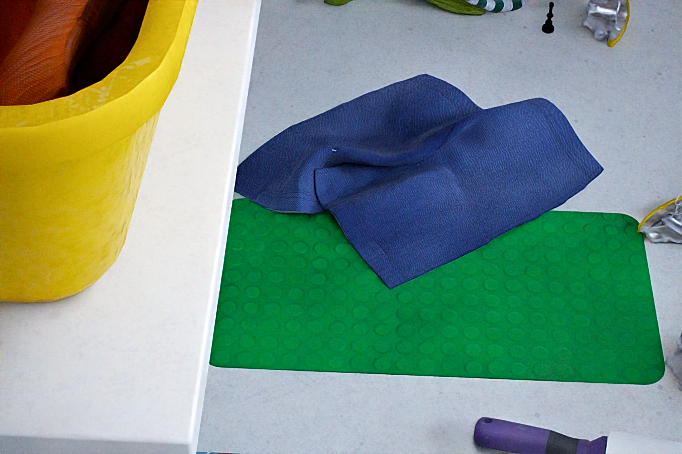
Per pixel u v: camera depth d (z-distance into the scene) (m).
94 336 0.561
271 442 1.295
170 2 0.502
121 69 0.473
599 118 1.654
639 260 1.476
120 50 0.605
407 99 1.654
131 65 0.474
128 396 0.538
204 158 0.642
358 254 1.476
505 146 1.583
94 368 0.548
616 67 1.729
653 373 1.360
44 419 0.529
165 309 0.572
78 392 0.539
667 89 1.698
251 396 1.335
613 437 1.245
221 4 0.733
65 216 0.517
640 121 1.651
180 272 0.588
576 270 1.463
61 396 0.538
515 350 1.380
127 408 0.534
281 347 1.378
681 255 1.486
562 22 1.798
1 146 0.452
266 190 1.545
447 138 1.542
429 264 1.462
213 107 0.670
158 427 0.527
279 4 1.818
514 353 1.377
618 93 1.690
